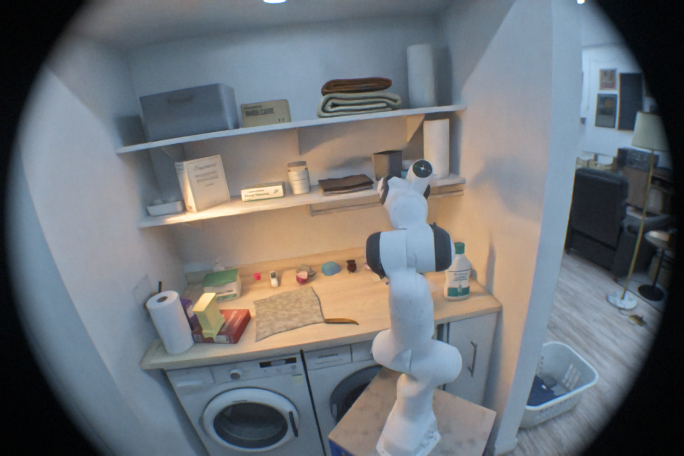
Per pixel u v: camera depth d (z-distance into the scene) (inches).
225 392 48.51
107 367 35.67
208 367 46.60
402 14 53.07
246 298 58.45
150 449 41.92
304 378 49.92
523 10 32.52
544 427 57.52
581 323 85.47
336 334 46.08
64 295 31.60
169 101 43.79
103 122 42.36
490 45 40.62
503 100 40.40
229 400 47.35
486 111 44.95
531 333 43.38
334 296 55.98
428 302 26.03
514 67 36.74
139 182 51.77
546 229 37.30
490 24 39.47
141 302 46.78
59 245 31.21
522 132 37.75
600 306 90.78
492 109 43.34
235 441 51.97
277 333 47.67
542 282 40.22
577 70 30.82
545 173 34.83
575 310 91.61
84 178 37.15
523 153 38.27
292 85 56.32
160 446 42.56
